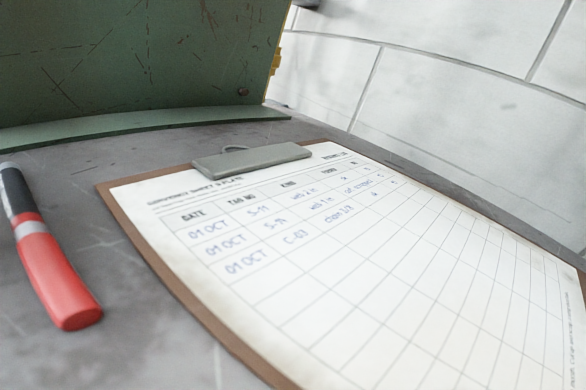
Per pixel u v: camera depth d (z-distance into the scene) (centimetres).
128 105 24.6
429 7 26.0
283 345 8.0
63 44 16.1
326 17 37.1
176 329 8.0
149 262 10.1
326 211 16.0
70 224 11.0
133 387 5.7
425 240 15.3
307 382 6.9
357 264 12.4
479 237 16.8
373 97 37.8
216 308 8.9
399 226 16.1
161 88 25.7
